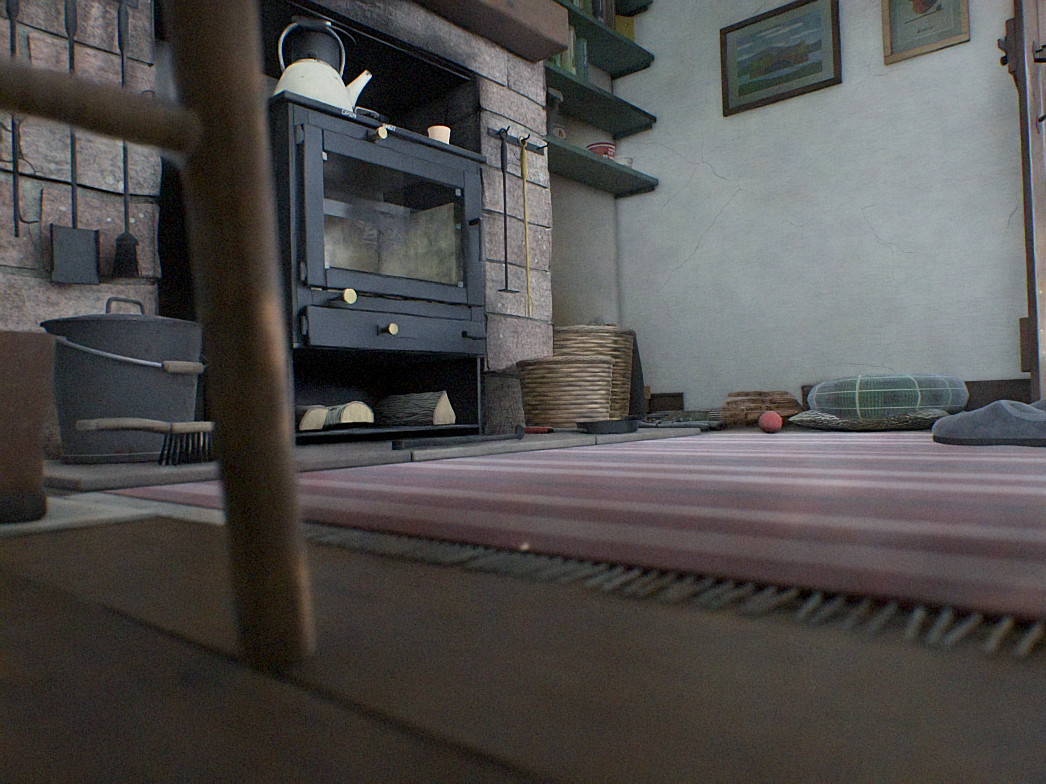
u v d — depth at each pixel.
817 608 0.344
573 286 3.471
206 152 0.273
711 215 3.419
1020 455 1.095
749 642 0.300
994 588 0.345
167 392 1.308
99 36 1.535
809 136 3.124
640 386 3.248
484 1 2.190
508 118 2.492
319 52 2.034
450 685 0.263
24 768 0.206
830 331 3.077
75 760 0.211
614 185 3.581
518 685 0.261
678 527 0.546
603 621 0.336
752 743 0.211
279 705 0.249
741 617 0.336
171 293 2.080
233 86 0.275
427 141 1.930
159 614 0.367
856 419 2.206
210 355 0.280
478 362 2.097
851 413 2.192
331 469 1.282
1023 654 0.268
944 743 0.206
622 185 3.585
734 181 3.344
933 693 0.242
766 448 1.441
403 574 0.445
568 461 1.245
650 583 0.402
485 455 1.568
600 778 0.193
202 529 0.644
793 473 0.927
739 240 3.335
